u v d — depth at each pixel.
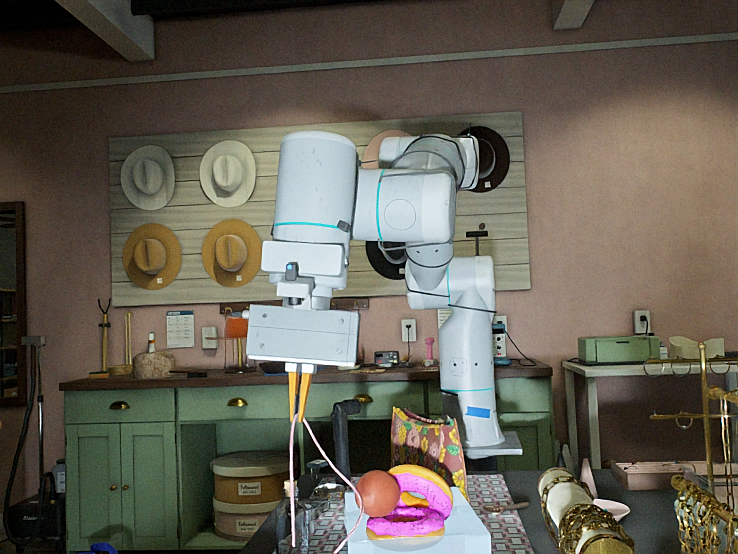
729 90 3.822
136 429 3.436
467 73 3.963
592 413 3.245
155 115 4.127
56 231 4.151
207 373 3.690
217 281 4.017
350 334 0.859
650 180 3.838
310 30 4.063
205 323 4.037
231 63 4.098
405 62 3.993
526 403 3.264
